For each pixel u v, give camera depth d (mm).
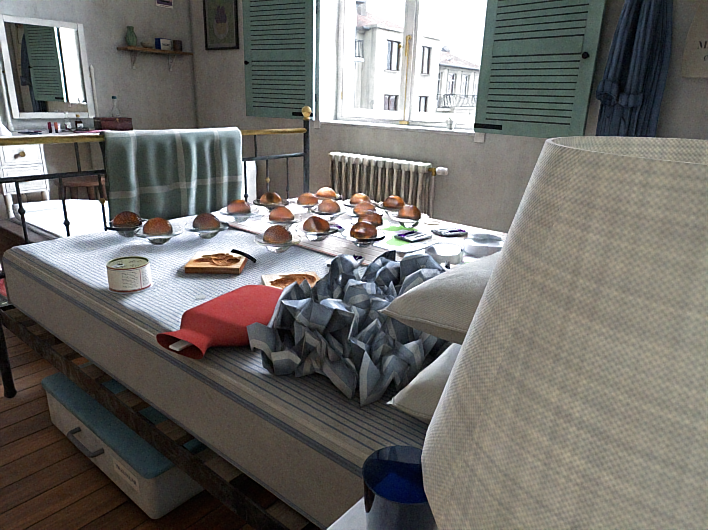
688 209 149
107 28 3795
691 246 148
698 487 147
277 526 877
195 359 1014
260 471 929
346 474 774
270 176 4080
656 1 2132
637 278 157
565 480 170
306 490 850
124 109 4024
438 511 224
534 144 2704
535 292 190
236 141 2257
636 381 156
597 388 164
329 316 861
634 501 156
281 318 893
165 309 1206
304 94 3565
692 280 147
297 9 3420
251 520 929
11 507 1331
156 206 2035
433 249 1633
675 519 150
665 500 151
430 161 3125
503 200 2883
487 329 217
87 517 1308
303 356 877
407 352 911
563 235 181
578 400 169
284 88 3632
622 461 158
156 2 4026
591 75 2319
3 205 3537
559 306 178
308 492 848
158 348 1085
